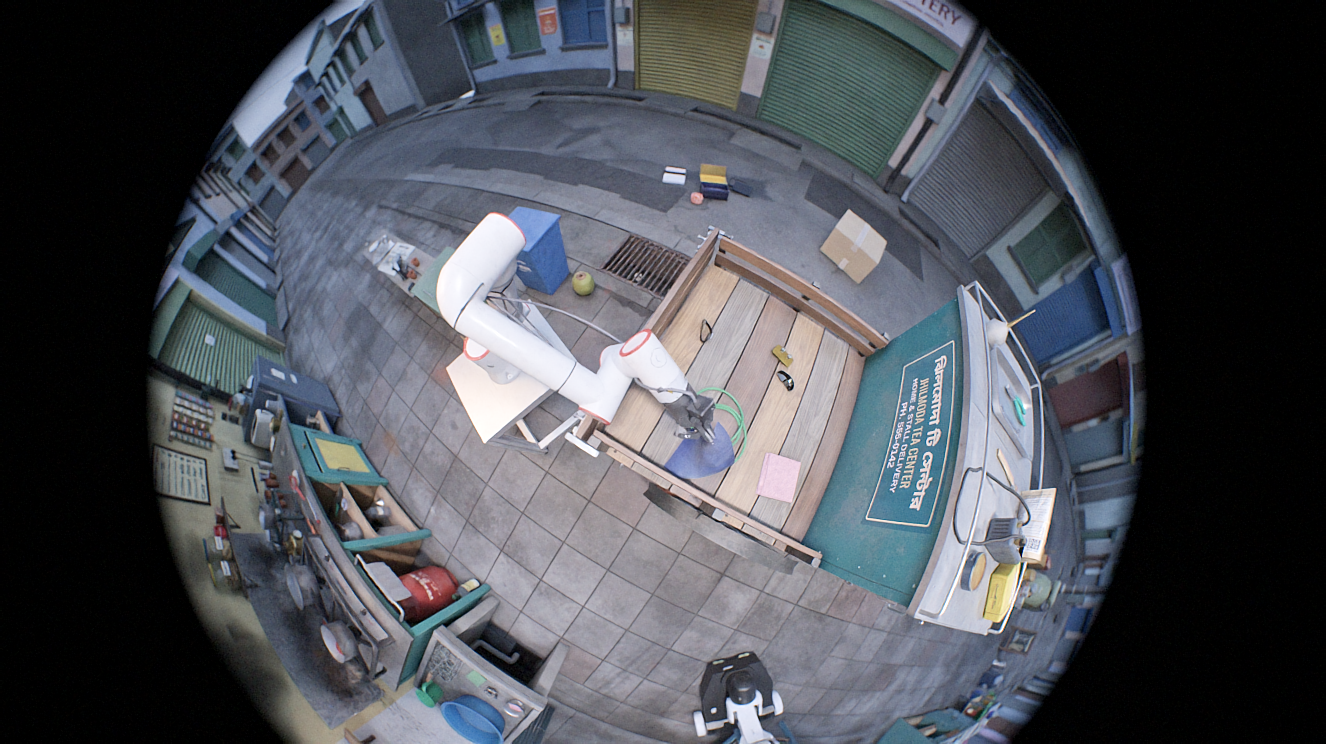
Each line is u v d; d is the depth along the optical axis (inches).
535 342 21.11
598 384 23.75
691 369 35.96
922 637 44.36
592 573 56.53
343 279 81.80
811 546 27.65
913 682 37.53
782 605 53.72
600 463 63.06
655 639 52.08
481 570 55.51
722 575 56.59
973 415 13.14
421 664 26.73
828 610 52.36
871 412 29.68
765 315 38.16
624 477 62.35
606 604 54.53
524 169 92.30
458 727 20.50
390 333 72.34
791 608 53.33
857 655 46.67
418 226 86.30
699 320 37.75
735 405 34.81
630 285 75.05
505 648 49.66
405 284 57.27
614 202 84.25
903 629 47.10
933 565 10.69
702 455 29.64
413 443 63.24
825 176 95.49
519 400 38.64
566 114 109.65
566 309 72.98
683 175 87.83
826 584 54.52
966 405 13.76
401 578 39.90
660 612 54.11
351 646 15.75
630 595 55.25
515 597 54.10
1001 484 9.89
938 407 17.82
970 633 38.28
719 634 52.23
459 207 87.54
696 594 55.27
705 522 34.34
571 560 57.25
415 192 95.33
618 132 100.12
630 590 55.59
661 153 93.89
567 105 114.68
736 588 55.46
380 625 23.21
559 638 51.57
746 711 35.18
